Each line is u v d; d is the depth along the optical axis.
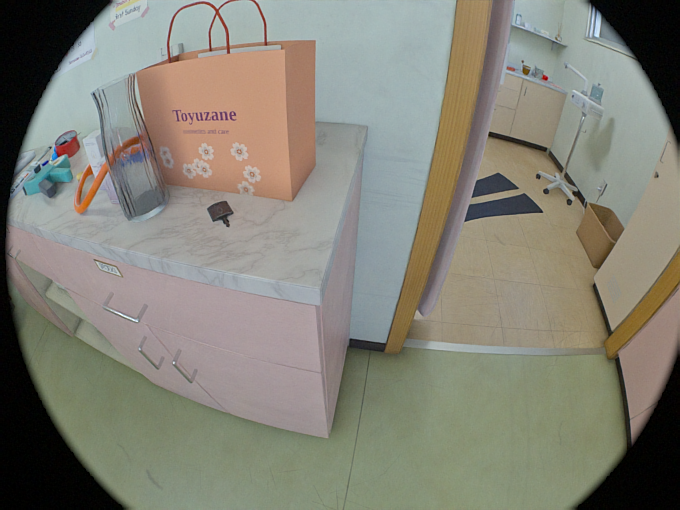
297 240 0.355
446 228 1.003
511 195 2.118
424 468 0.865
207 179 0.411
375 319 1.074
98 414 0.833
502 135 2.894
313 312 0.343
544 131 2.660
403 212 0.745
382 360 1.192
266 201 0.406
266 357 0.459
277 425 0.862
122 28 0.442
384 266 0.883
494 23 0.529
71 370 0.936
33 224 0.360
